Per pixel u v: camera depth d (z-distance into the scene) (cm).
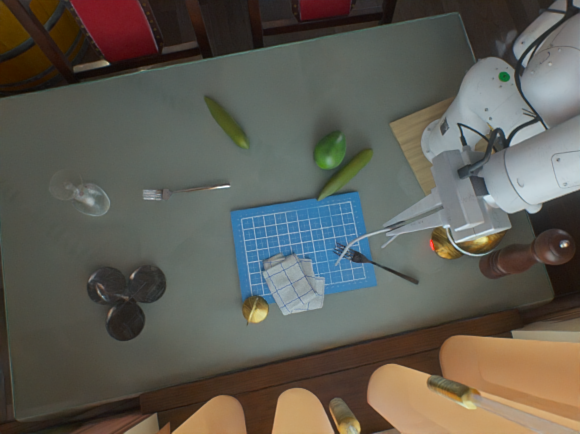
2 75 177.9
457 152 55.2
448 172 54.2
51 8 166.8
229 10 208.0
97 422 103.6
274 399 98.6
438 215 64.6
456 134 98.3
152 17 125.9
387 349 101.1
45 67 185.7
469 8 209.2
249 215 109.6
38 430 111.6
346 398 98.8
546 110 54.7
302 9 134.7
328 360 100.5
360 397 98.8
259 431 97.2
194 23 130.4
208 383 99.2
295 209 110.0
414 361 100.6
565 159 49.8
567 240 78.3
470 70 85.8
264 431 97.2
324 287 105.9
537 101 54.5
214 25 206.2
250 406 98.3
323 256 107.5
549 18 78.4
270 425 97.4
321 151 107.0
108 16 119.7
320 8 135.7
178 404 98.2
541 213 187.9
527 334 95.3
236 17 207.2
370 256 107.6
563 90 52.0
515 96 82.0
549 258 80.1
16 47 165.6
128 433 80.7
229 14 207.5
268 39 204.8
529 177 52.8
